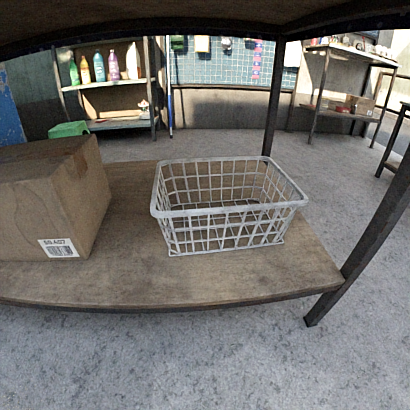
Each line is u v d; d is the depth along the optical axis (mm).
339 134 2215
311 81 1856
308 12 386
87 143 422
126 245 431
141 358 427
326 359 420
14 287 312
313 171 1312
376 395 326
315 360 422
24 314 468
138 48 1535
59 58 1468
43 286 326
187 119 1982
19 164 322
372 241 300
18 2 223
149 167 752
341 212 939
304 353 439
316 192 1088
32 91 1576
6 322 434
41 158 342
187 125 2018
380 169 1250
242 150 1571
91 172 442
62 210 313
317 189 1116
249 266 396
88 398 333
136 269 381
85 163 410
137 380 384
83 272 364
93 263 384
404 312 494
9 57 512
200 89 1827
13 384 310
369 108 1731
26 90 1557
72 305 310
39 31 435
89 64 1540
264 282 365
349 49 1293
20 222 309
